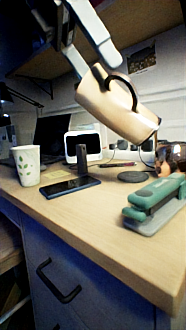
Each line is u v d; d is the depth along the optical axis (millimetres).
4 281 1002
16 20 1166
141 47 725
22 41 1204
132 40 702
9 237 697
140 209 235
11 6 985
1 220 838
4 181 528
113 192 387
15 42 1169
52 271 370
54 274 365
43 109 1349
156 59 689
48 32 257
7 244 655
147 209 241
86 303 293
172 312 154
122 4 485
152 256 195
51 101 1254
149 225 240
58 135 862
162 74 684
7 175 597
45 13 250
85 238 235
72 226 266
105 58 228
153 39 686
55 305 389
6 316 628
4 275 1043
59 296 281
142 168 567
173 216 266
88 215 295
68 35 296
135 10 515
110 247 214
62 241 316
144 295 173
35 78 1123
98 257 216
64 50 325
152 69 707
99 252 213
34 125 1312
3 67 1121
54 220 287
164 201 270
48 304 418
